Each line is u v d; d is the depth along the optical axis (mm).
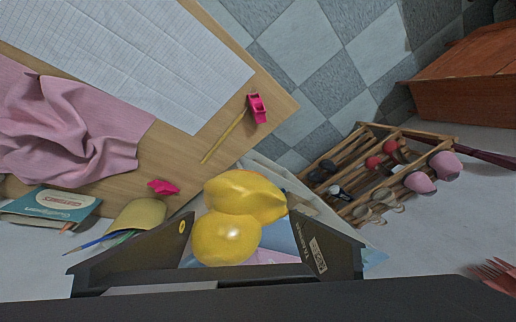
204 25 215
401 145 913
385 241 803
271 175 623
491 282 535
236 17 624
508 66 596
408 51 878
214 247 88
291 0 638
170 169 318
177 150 300
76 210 271
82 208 279
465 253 627
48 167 234
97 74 214
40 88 204
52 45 190
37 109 208
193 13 206
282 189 660
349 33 756
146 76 228
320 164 1042
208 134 298
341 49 786
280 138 979
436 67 805
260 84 273
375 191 699
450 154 626
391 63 892
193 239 95
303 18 679
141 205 312
